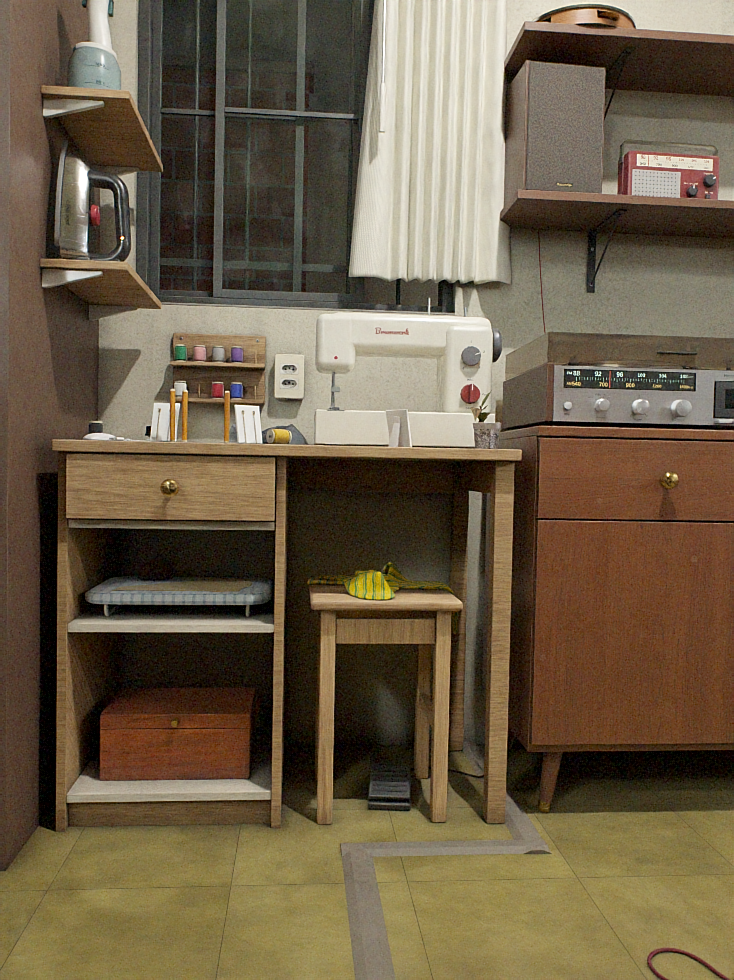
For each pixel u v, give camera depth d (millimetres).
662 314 2109
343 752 2027
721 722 1665
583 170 1863
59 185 1562
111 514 1529
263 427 2033
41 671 1584
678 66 1940
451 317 1747
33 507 1519
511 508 1612
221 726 1649
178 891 1351
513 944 1219
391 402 2058
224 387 2007
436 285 3710
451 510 2062
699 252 2112
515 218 1972
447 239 1994
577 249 2084
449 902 1334
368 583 1654
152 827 1587
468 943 1220
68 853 1475
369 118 1971
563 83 1849
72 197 1566
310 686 2066
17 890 1344
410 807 1686
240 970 1143
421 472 2028
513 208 1897
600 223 1998
